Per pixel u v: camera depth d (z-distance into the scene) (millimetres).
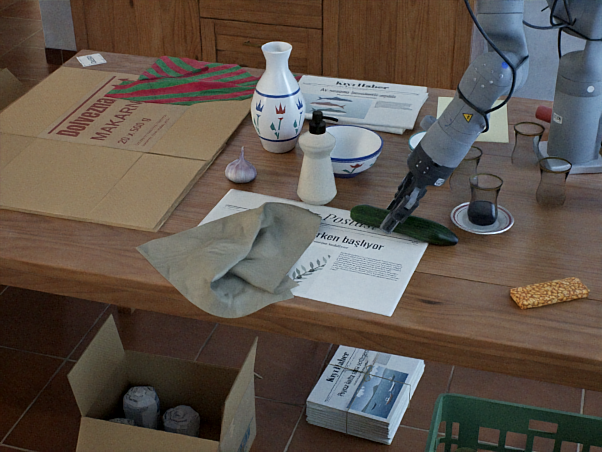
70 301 2832
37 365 2590
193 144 1997
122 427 2110
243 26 3507
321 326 1629
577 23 1764
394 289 1580
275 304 1553
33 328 2726
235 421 2160
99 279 1636
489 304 1543
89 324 2738
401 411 2390
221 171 1924
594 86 1815
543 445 2322
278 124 1927
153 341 2671
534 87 3760
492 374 2541
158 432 2092
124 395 2312
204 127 2063
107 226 1754
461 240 1702
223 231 1732
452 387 2499
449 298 1558
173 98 2184
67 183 1869
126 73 2344
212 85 2214
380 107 2130
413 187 1630
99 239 1717
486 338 1471
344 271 1625
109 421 2118
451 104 1573
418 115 2130
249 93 2203
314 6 3389
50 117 2112
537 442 2330
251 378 2248
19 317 2769
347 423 2342
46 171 1910
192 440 2075
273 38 3497
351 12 3368
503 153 1976
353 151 1945
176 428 2270
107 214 1773
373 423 2309
